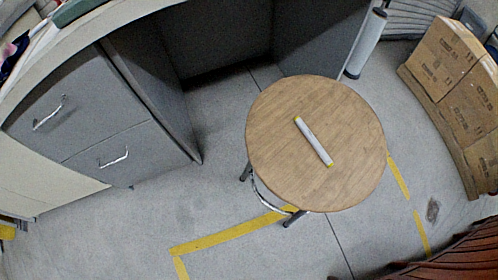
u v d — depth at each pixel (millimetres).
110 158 473
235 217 746
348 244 664
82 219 709
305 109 382
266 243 693
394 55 1226
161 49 721
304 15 649
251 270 642
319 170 323
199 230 721
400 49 1279
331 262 636
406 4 957
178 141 595
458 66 588
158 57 613
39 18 307
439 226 618
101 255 632
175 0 197
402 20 1127
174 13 678
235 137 913
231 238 705
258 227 724
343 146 343
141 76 368
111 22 176
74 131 317
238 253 676
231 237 707
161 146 543
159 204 770
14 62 174
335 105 386
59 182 489
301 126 351
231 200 779
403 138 879
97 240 666
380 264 598
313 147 344
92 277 563
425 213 671
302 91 403
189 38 829
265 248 683
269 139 353
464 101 619
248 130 367
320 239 687
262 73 1099
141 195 787
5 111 133
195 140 897
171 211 757
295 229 714
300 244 684
